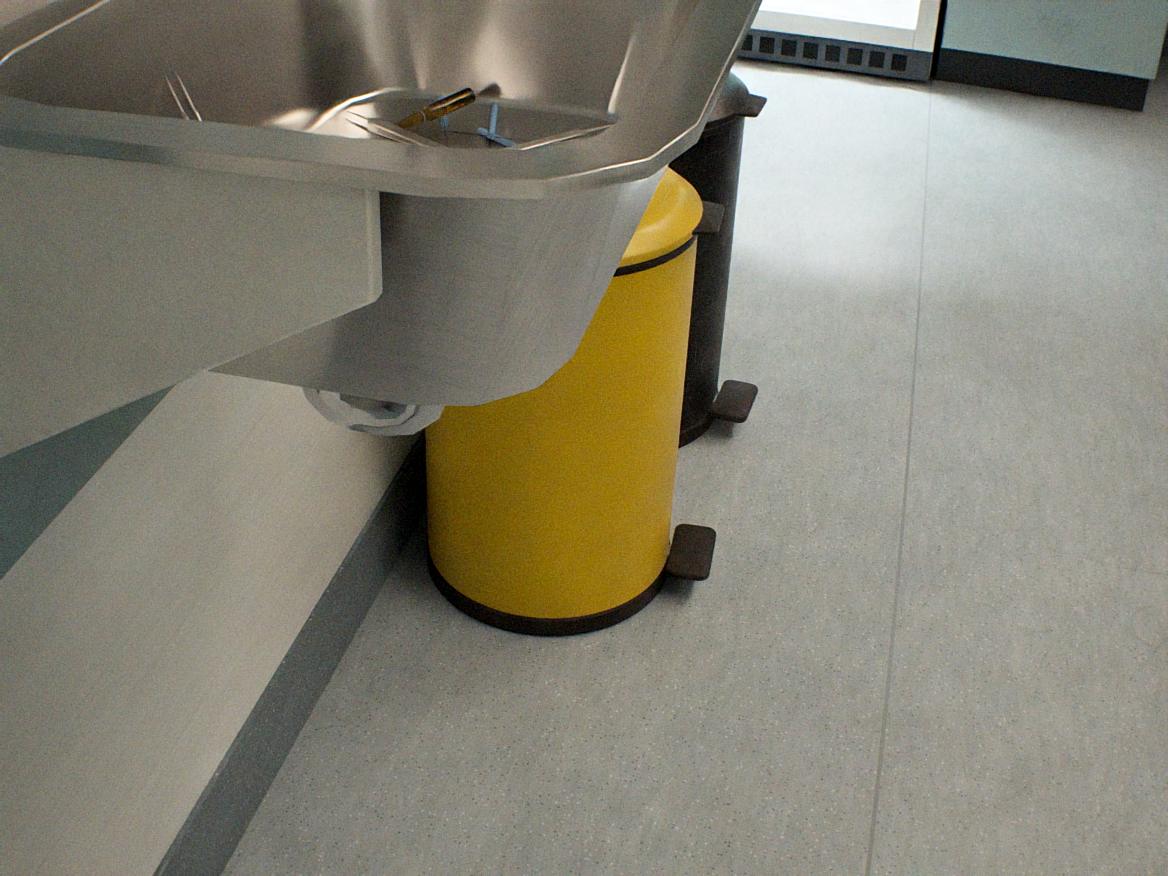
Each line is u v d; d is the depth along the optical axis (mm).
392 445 1571
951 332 2156
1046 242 2457
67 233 557
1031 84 3138
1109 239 2483
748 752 1398
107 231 551
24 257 569
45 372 601
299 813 1309
